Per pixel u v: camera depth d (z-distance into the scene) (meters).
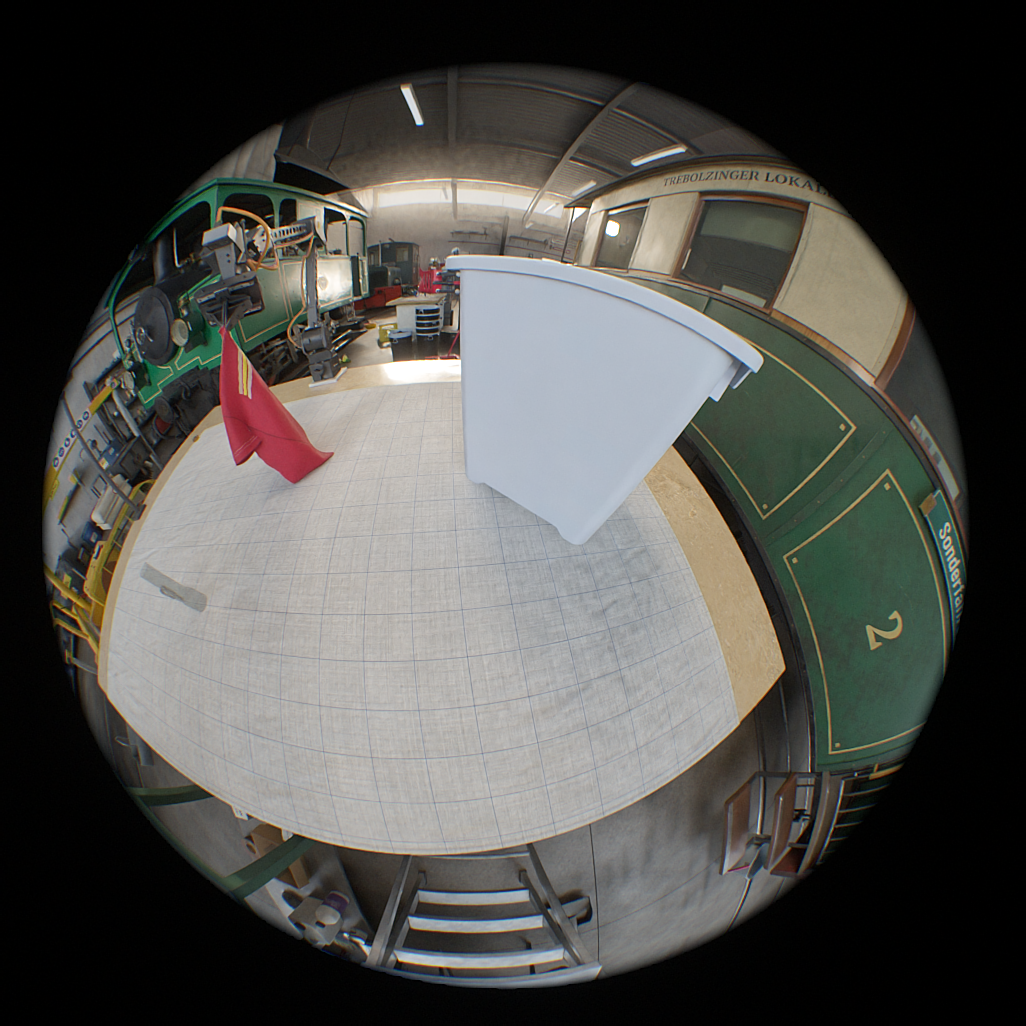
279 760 0.128
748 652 0.291
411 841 0.113
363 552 0.318
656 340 0.130
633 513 0.439
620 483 0.248
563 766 0.196
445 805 0.153
